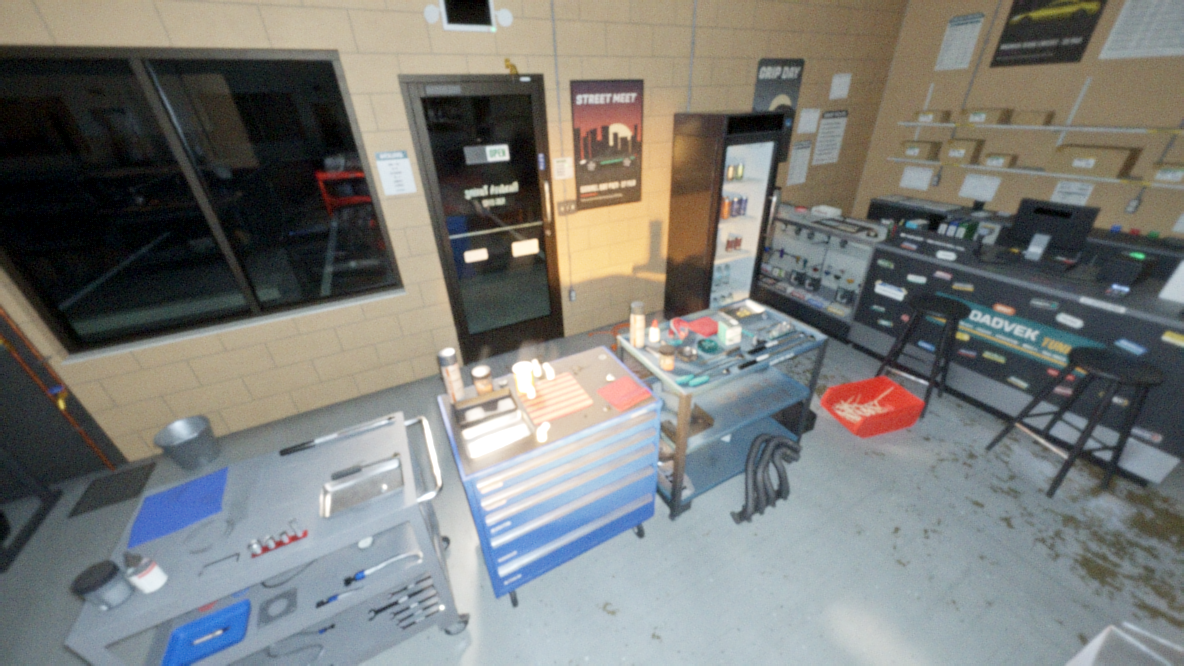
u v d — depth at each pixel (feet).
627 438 5.490
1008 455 8.183
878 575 6.239
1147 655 2.694
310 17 7.222
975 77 12.724
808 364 11.101
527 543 5.444
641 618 5.818
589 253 11.907
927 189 14.560
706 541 6.792
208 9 6.638
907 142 13.914
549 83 9.504
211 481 4.609
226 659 4.007
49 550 6.991
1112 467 7.235
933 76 13.620
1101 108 10.739
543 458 4.829
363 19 7.557
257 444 9.057
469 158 9.385
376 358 10.261
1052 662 5.240
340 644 5.072
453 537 6.985
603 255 12.162
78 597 6.296
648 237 12.664
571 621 5.811
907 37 13.972
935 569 6.292
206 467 8.516
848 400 9.556
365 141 8.328
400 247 9.459
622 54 10.008
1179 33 9.482
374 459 4.830
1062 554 6.436
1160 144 10.084
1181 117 9.735
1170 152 9.988
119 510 7.655
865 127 15.257
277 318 8.839
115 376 8.008
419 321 10.385
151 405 8.475
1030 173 11.445
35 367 7.423
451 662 5.426
